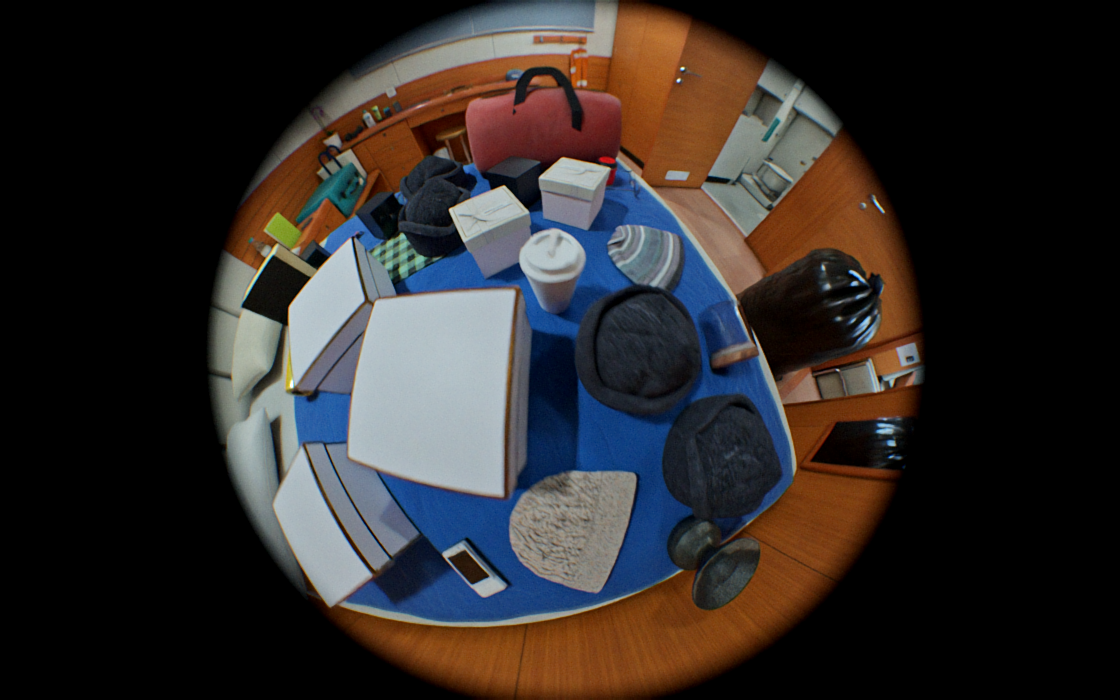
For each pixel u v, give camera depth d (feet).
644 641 0.494
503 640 0.632
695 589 0.483
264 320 0.927
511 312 0.776
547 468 1.027
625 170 1.852
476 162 1.501
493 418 0.664
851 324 1.174
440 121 3.590
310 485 0.497
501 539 0.889
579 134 1.387
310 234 1.657
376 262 1.197
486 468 0.614
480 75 2.728
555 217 1.483
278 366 1.106
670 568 0.823
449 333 0.747
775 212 3.122
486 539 0.883
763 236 3.769
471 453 0.626
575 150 1.538
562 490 0.909
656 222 1.576
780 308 2.080
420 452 0.614
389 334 0.741
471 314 0.771
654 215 1.606
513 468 0.695
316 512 0.458
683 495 0.817
